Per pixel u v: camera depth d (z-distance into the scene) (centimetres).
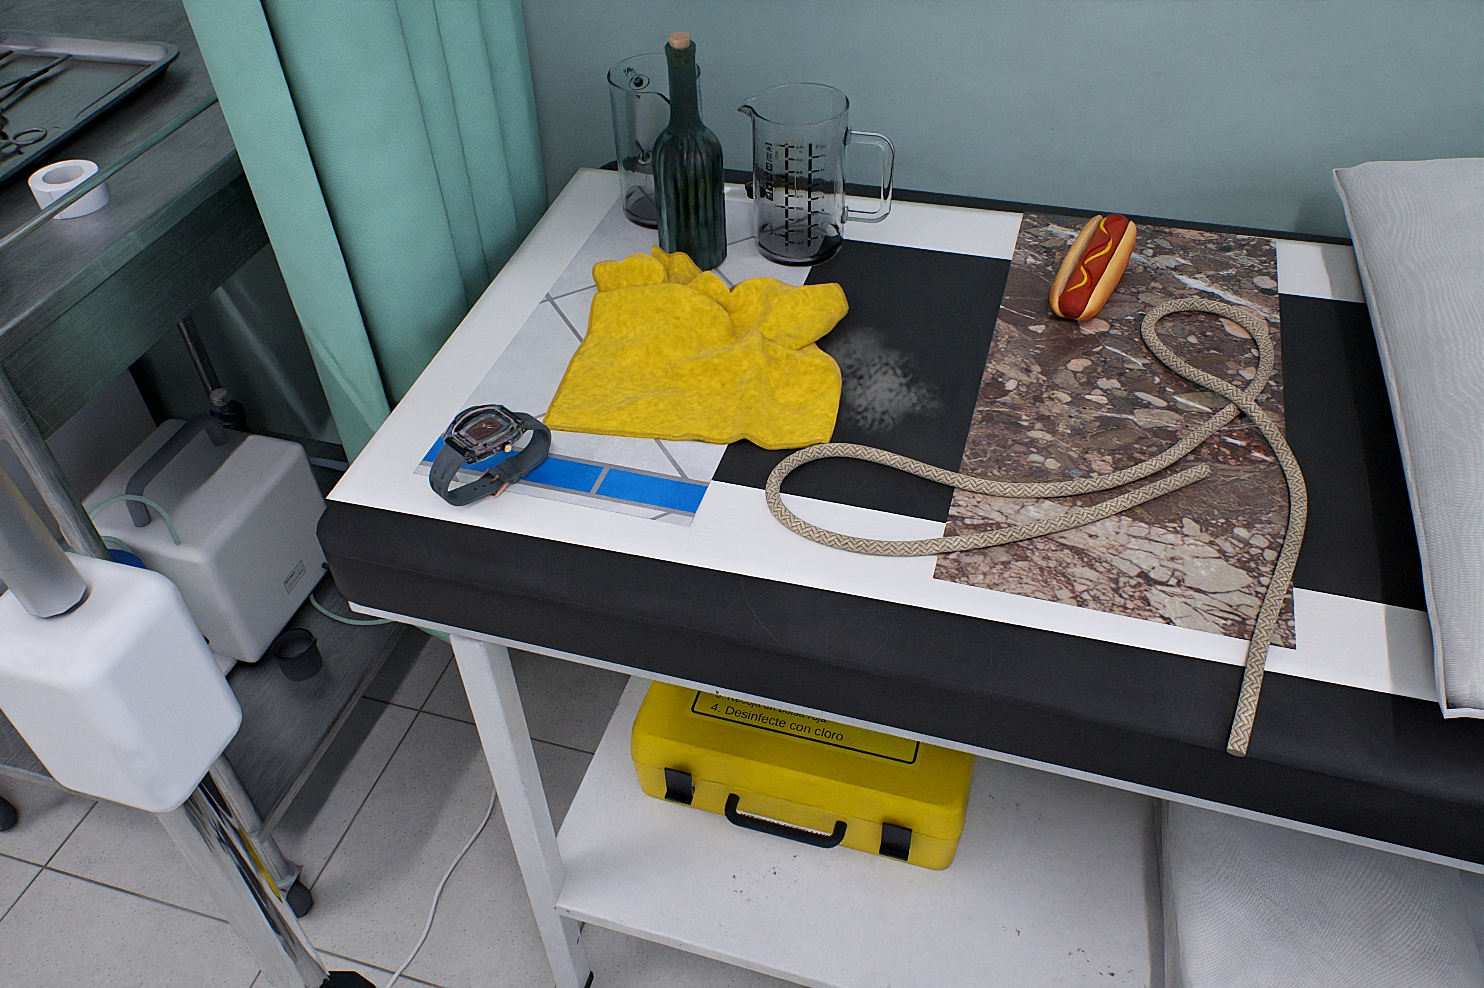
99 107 105.7
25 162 98.7
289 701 137.2
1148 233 104.1
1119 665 69.7
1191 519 77.8
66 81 114.3
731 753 113.9
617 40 119.2
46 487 90.5
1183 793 70.3
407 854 144.2
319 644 143.4
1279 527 77.0
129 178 99.5
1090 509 77.4
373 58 87.8
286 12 83.8
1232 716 67.0
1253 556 75.1
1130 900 113.1
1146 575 74.3
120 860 145.3
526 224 116.9
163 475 137.1
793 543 77.7
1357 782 65.3
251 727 134.7
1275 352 90.7
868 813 111.7
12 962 136.3
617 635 77.0
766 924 112.6
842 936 111.4
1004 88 110.7
